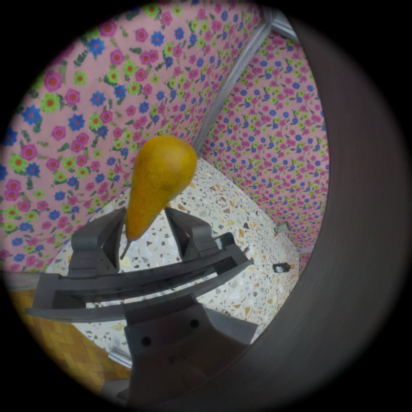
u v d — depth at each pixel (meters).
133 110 0.164
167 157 0.074
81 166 0.143
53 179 0.087
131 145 0.249
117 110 0.131
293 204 0.561
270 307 0.391
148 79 0.118
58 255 0.143
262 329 0.305
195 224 0.086
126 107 0.143
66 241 0.174
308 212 0.522
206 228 0.086
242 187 0.701
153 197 0.091
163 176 0.079
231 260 0.078
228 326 0.257
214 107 0.396
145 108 0.185
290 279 0.554
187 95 0.244
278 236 0.692
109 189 0.282
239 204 0.637
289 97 0.223
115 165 0.246
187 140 0.508
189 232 0.083
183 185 0.100
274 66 0.149
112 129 0.158
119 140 0.199
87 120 0.091
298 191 0.491
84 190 0.186
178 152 0.078
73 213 0.177
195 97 0.276
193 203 0.492
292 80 0.160
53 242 0.122
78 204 0.184
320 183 0.379
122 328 0.154
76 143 0.101
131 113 0.167
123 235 0.301
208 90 0.280
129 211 0.093
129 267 0.266
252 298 0.385
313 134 0.268
